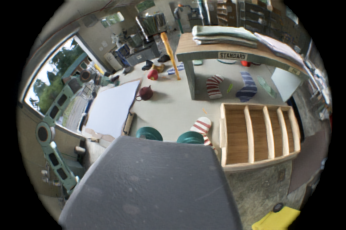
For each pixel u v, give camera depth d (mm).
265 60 158
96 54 2152
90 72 268
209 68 559
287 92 240
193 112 451
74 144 1648
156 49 2021
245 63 446
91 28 1353
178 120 456
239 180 788
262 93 369
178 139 98
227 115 387
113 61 2769
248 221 359
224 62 532
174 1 2236
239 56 193
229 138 342
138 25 3751
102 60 2517
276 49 116
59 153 154
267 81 382
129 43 3438
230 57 208
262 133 292
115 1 1036
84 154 1734
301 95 642
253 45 167
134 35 3223
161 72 672
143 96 548
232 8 1233
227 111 395
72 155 1483
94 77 292
